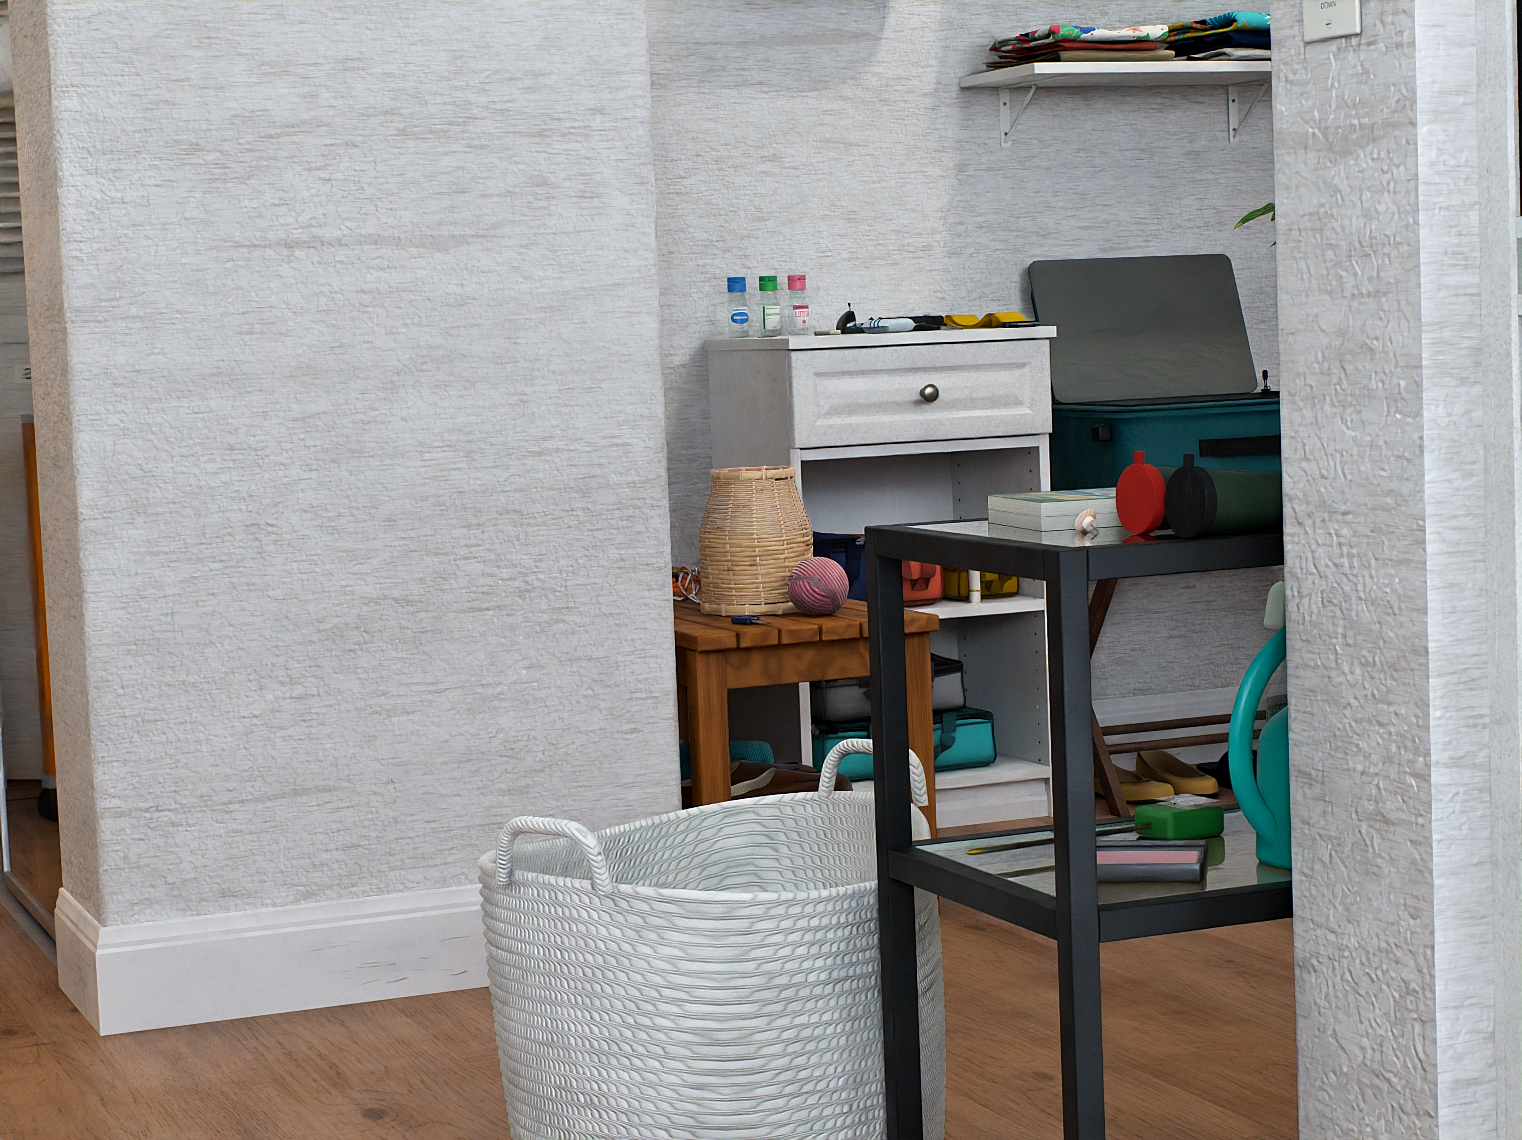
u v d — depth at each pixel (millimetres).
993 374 5142
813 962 2630
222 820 3965
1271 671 2424
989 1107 3387
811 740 5074
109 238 3859
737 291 5284
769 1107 2635
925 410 5099
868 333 5116
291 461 3968
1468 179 2123
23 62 4017
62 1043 3875
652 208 4139
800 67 5391
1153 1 5654
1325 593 2255
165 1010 3938
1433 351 2121
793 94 5389
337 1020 3940
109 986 3908
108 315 3865
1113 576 2283
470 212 4039
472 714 4086
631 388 4143
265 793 3984
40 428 4104
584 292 4108
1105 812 5281
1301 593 2286
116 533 3887
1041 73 5242
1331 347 2224
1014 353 5149
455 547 4062
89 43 3833
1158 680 5755
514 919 2682
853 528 5466
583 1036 2654
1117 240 5658
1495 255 2113
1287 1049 3590
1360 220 2177
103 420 3871
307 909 4010
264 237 3935
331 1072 3667
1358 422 2198
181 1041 3859
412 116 4000
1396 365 2148
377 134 3984
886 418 5070
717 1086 2629
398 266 4006
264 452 3954
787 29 5377
